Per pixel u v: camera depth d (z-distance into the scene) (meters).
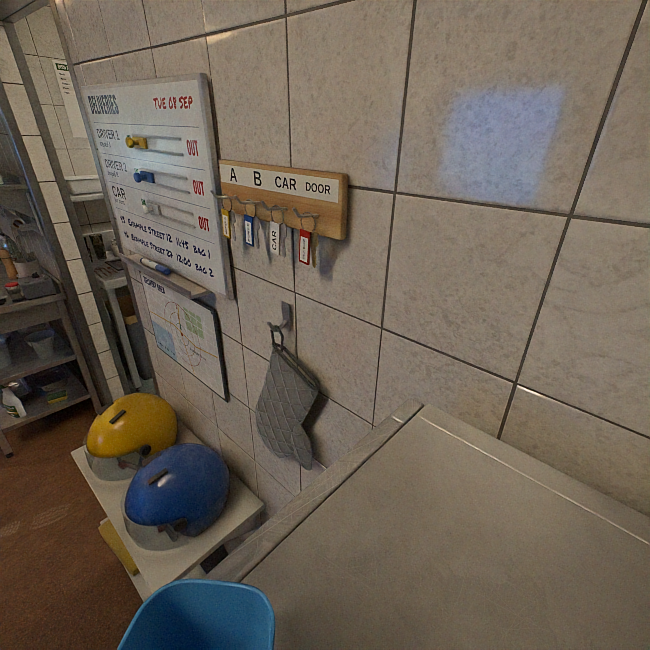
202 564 1.322
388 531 0.305
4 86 1.657
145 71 0.778
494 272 0.422
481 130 0.383
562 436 0.434
